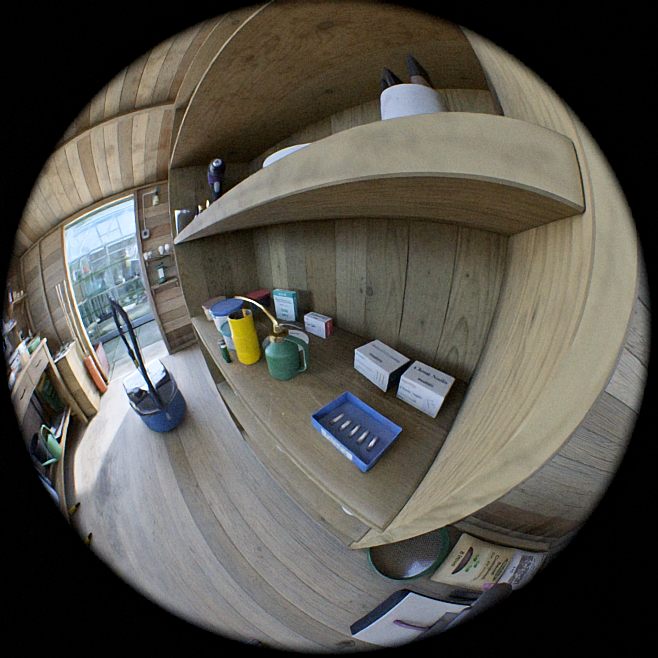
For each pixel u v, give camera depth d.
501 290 0.221
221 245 0.665
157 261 1.487
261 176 0.079
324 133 0.349
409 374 0.309
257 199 0.088
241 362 0.432
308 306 0.636
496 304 0.259
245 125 0.306
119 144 0.418
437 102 0.097
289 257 0.618
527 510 0.230
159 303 1.627
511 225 0.080
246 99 0.198
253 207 0.096
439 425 0.265
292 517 0.646
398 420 0.286
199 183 0.508
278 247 0.643
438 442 0.239
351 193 0.074
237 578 0.297
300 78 0.160
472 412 0.130
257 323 0.602
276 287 0.739
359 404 0.304
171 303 1.731
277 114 0.284
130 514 0.352
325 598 0.256
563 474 0.151
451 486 0.063
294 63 0.116
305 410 0.316
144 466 0.693
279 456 0.535
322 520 0.583
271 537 0.540
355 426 0.276
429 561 0.357
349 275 0.474
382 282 0.416
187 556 0.312
